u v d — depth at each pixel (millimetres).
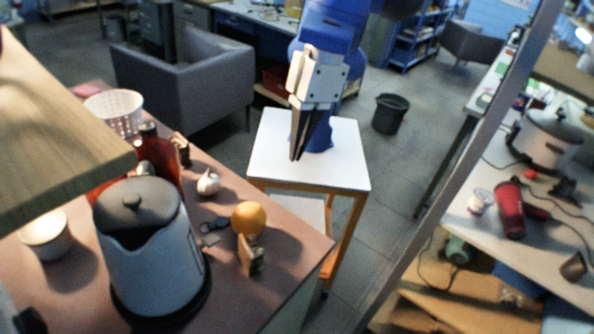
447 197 780
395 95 2885
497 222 861
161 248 391
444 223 827
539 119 1077
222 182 764
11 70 217
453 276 1136
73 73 2933
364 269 1681
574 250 814
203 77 1773
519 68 552
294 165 1050
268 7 2561
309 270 609
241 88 2130
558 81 526
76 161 150
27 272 497
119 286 421
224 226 659
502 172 1076
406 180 2361
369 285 1607
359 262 1712
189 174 768
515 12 5899
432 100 3680
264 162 1038
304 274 600
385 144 2722
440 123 3225
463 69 4981
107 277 526
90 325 456
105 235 360
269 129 1202
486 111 1417
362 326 1309
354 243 1811
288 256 626
